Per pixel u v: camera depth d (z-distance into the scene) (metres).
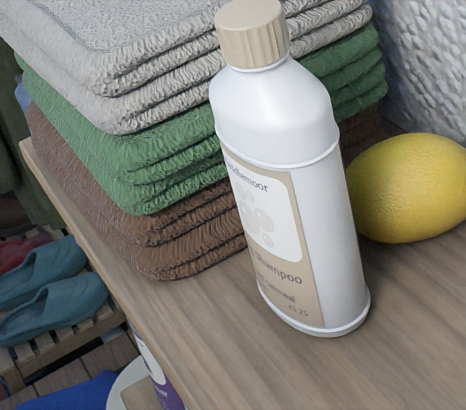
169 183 0.463
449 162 0.444
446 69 0.499
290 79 0.380
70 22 0.479
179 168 0.453
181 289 0.483
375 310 0.437
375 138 0.529
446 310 0.426
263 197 0.397
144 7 0.470
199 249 0.483
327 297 0.413
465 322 0.417
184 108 0.454
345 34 0.484
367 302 0.432
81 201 0.550
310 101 0.376
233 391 0.414
